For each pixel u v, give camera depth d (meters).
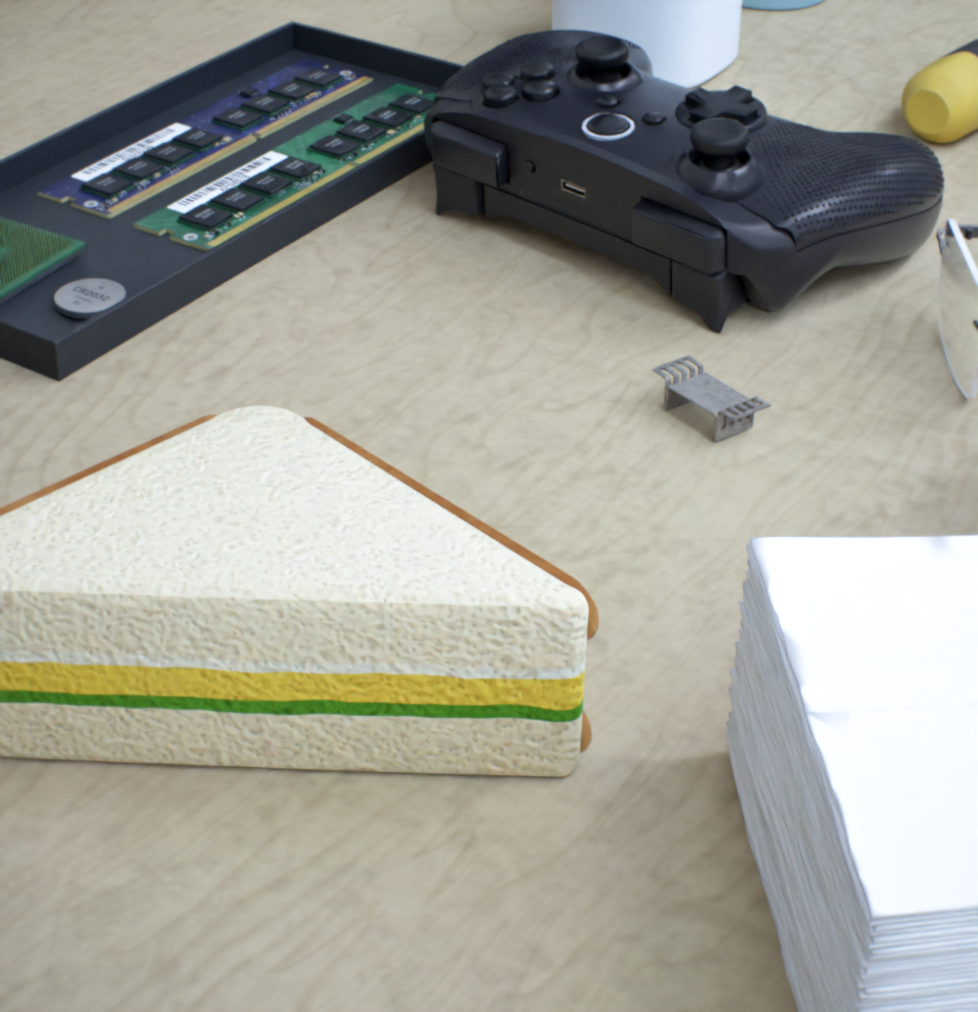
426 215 0.640
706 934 0.391
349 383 0.556
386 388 0.554
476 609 0.402
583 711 0.424
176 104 0.703
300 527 0.421
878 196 0.579
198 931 0.388
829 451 0.533
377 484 0.434
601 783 0.426
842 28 0.784
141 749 0.423
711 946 0.388
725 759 0.433
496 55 0.645
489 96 0.612
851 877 0.334
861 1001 0.334
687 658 0.461
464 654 0.408
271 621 0.404
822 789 0.354
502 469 0.523
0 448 0.526
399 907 0.395
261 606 0.403
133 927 0.389
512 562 0.412
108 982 0.376
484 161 0.609
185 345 0.571
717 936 0.390
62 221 0.629
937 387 0.561
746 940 0.390
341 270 0.609
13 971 0.378
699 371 0.549
